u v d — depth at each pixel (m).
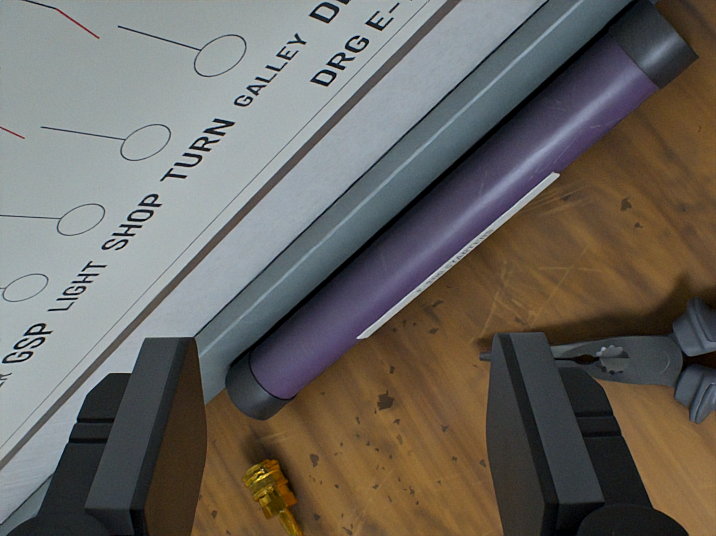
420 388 0.521
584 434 0.107
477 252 0.501
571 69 0.434
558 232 0.475
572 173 0.471
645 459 0.449
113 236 0.359
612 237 0.459
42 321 0.387
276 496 0.553
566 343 0.459
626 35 0.413
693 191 0.436
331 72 0.344
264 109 0.341
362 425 0.543
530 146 0.442
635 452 0.452
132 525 0.091
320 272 0.512
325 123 0.378
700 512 0.433
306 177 0.430
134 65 0.276
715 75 0.429
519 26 0.415
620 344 0.440
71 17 0.242
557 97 0.434
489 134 0.473
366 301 0.496
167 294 0.437
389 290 0.491
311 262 0.490
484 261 0.499
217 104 0.320
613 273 0.459
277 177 0.396
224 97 0.319
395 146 0.450
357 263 0.502
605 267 0.461
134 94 0.289
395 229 0.488
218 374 0.569
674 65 0.412
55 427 0.530
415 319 0.523
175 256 0.406
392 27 0.340
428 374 0.518
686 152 0.437
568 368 0.119
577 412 0.111
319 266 0.502
